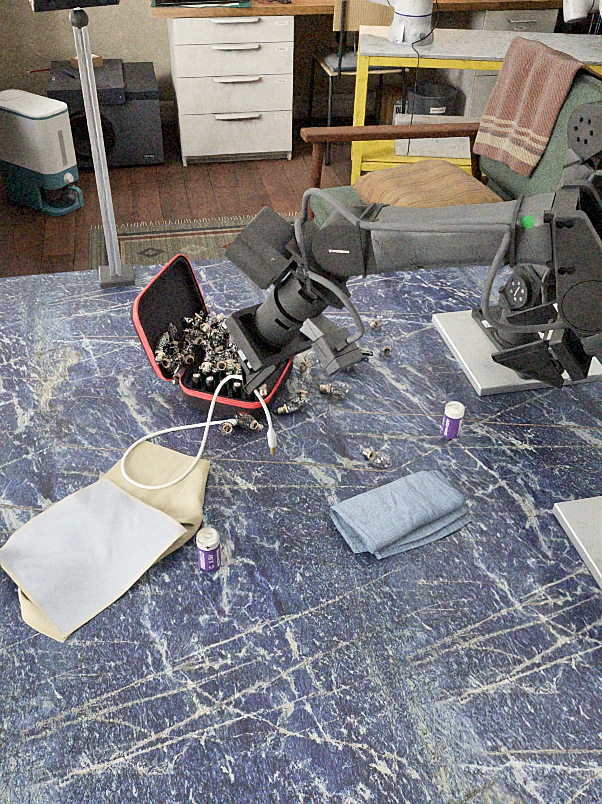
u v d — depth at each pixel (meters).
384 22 3.584
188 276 1.154
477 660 0.803
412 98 3.990
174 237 3.308
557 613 0.850
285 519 0.947
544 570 0.896
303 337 0.950
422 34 3.223
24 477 0.992
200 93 3.683
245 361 0.901
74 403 1.109
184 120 3.749
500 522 0.952
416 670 0.792
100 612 0.837
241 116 3.762
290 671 0.788
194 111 3.731
